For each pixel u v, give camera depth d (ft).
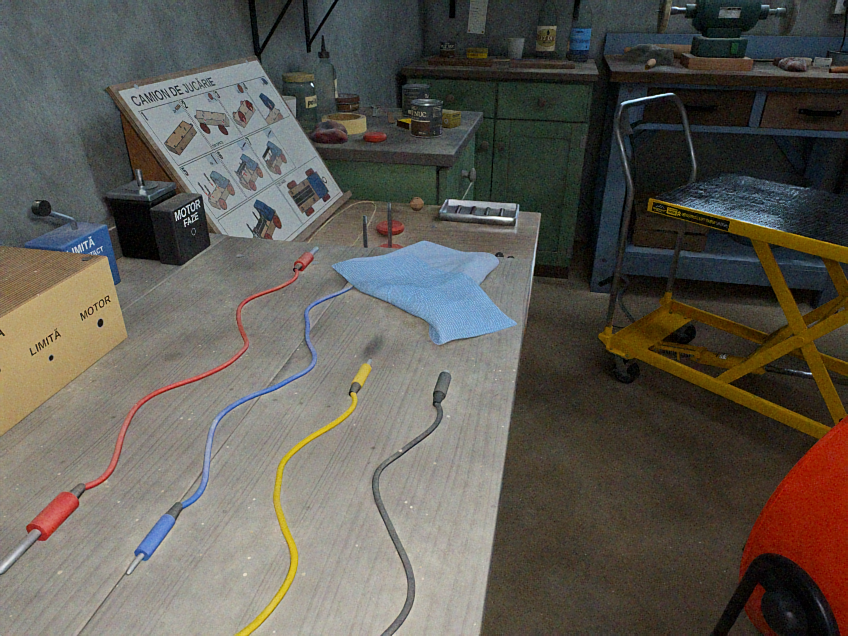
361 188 4.391
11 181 2.503
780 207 5.513
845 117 7.110
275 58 4.683
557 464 5.563
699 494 5.244
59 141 2.724
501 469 1.413
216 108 3.296
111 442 1.486
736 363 6.330
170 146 2.854
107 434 1.513
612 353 7.269
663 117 7.501
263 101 3.757
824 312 6.166
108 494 1.334
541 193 8.457
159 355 1.838
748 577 2.897
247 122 3.507
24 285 1.614
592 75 7.571
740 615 4.230
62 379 1.674
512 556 4.657
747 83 7.032
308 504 1.312
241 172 3.262
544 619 4.193
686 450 5.745
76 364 1.720
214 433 1.519
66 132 2.758
